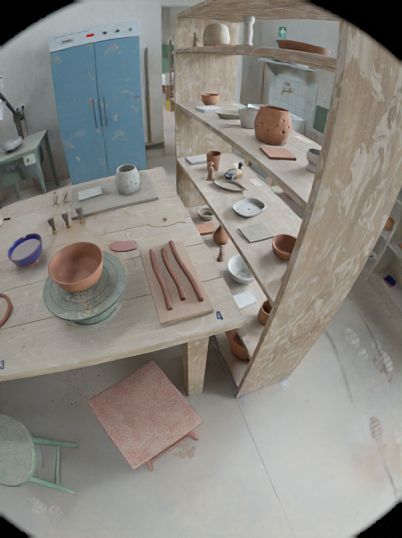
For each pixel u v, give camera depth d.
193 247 0.932
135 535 0.796
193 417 0.841
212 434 1.184
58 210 1.109
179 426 0.819
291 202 2.554
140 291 0.803
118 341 0.690
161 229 0.998
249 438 1.163
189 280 0.796
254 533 0.804
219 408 1.278
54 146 2.616
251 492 0.966
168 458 1.097
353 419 1.171
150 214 1.063
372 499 0.810
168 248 0.902
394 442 1.019
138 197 1.120
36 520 0.752
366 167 0.430
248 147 0.676
